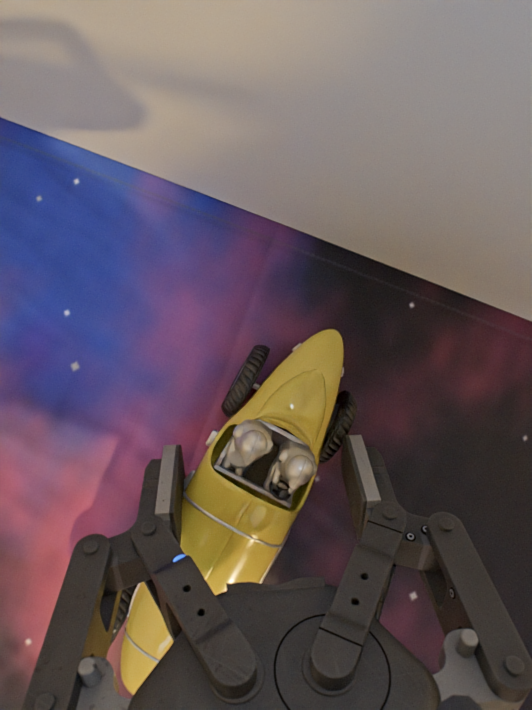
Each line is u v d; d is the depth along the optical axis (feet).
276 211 0.810
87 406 0.822
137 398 0.830
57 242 0.826
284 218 0.828
